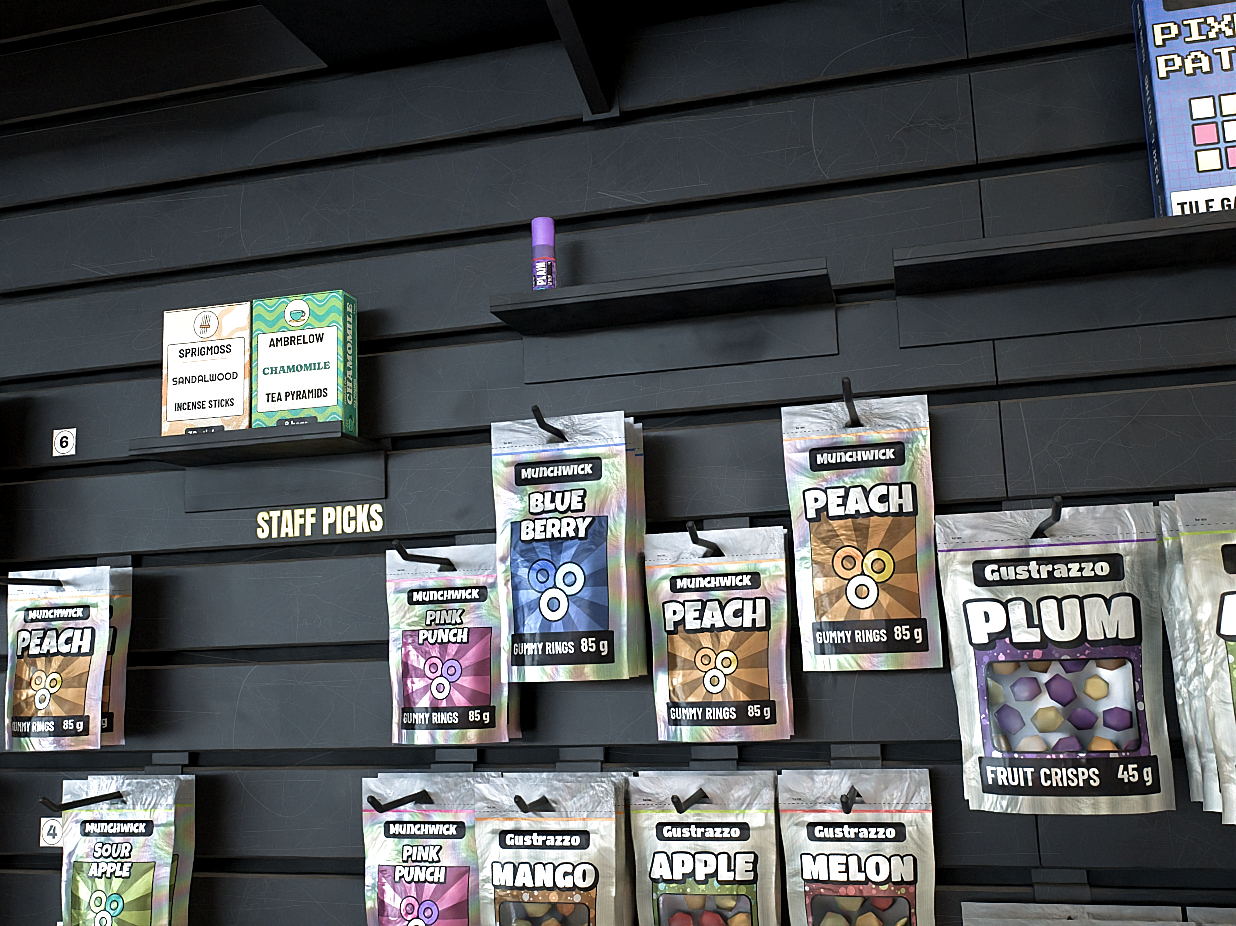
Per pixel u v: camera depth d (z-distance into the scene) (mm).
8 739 827
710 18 822
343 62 884
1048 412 726
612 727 770
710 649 700
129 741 862
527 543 709
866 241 771
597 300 740
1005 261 692
